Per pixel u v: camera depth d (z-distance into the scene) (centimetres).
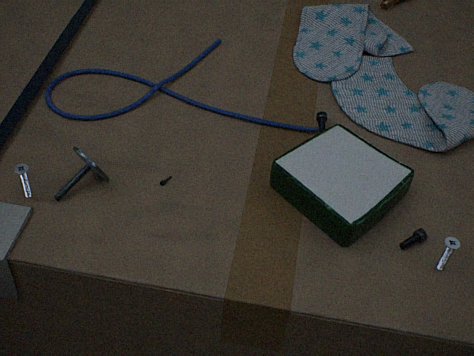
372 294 44.1
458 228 49.2
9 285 45.5
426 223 49.3
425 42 67.8
